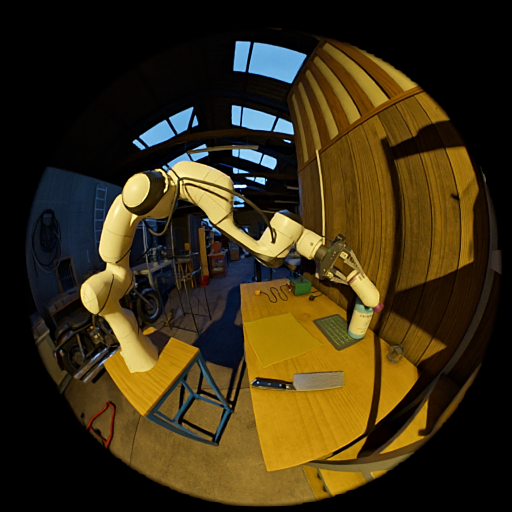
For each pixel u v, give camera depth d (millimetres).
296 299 893
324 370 348
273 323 651
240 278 4217
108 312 205
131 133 1336
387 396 158
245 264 6149
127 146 1741
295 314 719
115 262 225
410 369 192
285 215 349
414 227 267
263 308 801
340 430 126
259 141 4094
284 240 365
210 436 412
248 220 11345
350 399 211
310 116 652
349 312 670
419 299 258
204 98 1711
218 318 2134
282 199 9903
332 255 381
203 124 3022
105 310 194
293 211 10298
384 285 439
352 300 650
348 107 298
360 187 490
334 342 468
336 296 800
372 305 307
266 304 848
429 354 150
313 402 239
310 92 435
